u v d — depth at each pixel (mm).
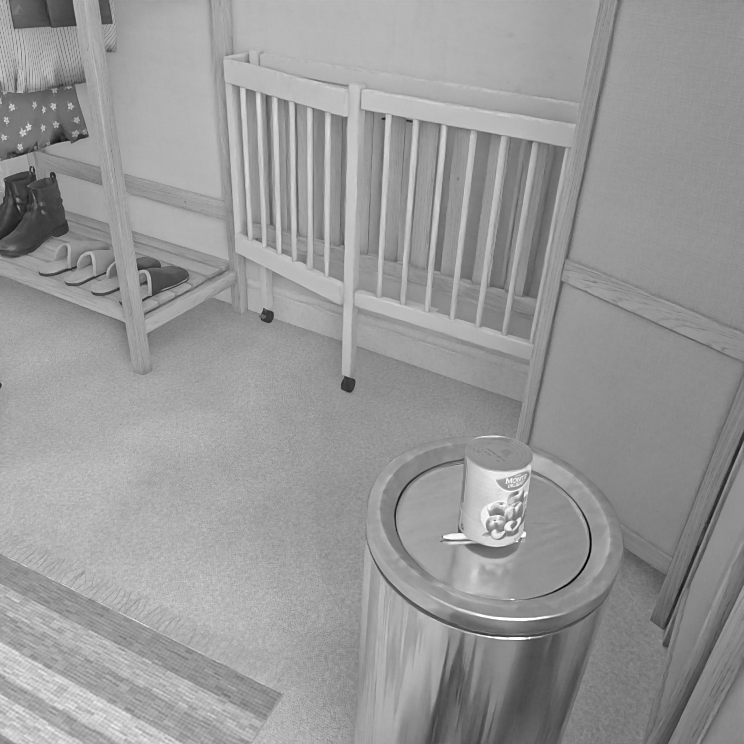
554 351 1448
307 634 1409
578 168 1261
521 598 765
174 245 2510
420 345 2207
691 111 1088
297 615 1445
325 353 2295
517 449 815
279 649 1378
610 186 1233
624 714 1298
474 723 826
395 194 1908
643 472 1376
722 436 1214
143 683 1301
